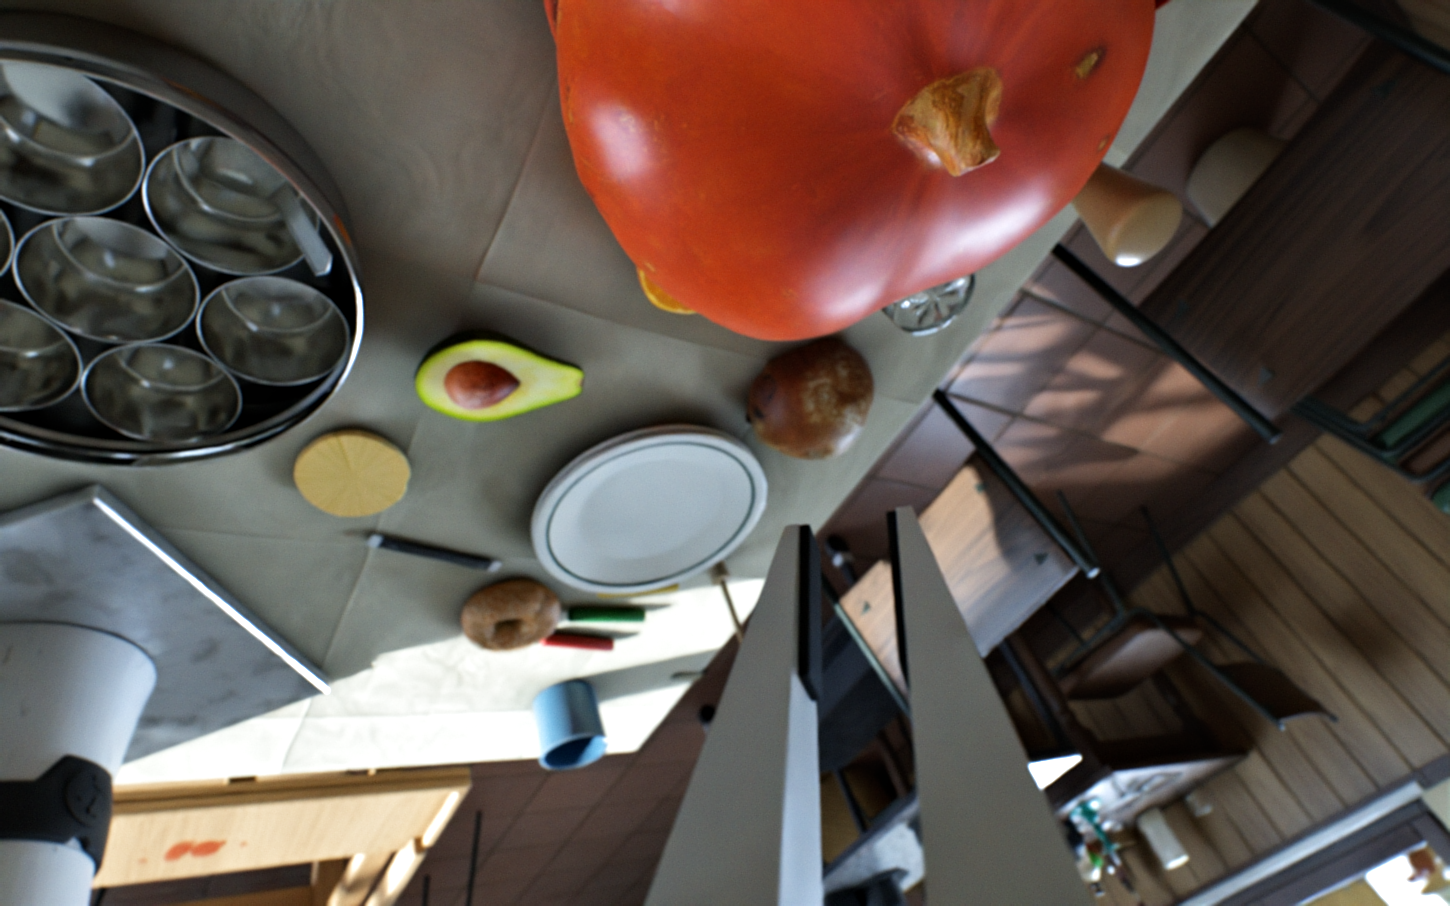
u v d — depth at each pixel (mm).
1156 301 914
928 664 124
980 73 277
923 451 2102
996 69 280
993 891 98
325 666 710
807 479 748
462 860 2991
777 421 610
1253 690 2076
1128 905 2826
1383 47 753
